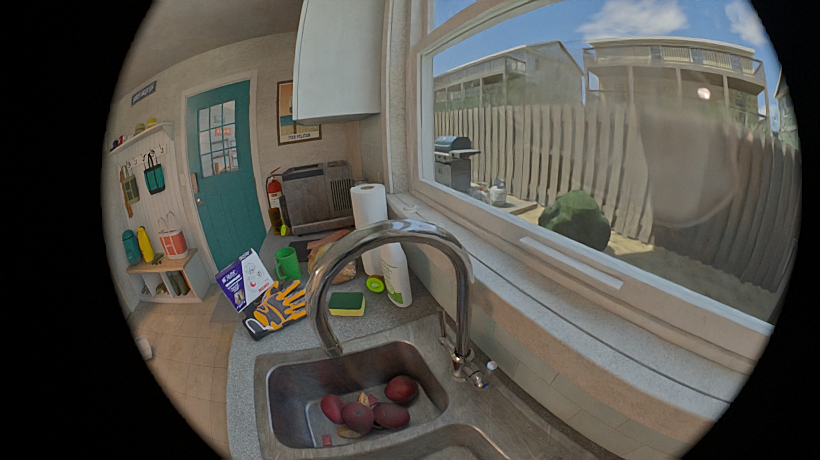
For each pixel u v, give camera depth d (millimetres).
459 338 301
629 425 95
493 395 286
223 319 947
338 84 660
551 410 227
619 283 206
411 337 437
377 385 414
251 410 129
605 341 171
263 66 1335
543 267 319
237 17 736
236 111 1289
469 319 290
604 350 160
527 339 267
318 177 876
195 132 1030
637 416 88
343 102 687
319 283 169
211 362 505
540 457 135
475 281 328
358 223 618
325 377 337
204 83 961
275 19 1053
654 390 81
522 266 345
